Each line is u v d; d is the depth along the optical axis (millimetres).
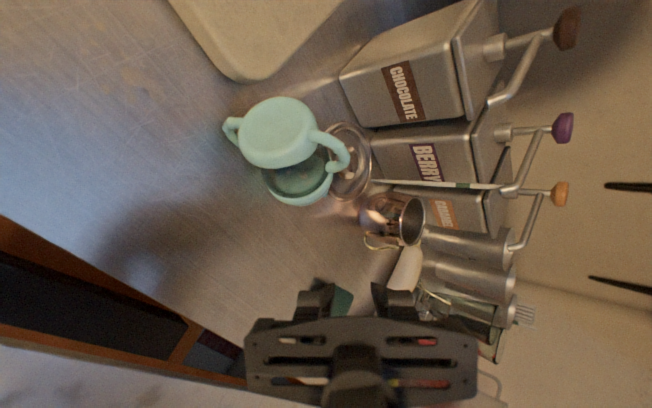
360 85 396
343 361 162
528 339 889
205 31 246
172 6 246
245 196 332
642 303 783
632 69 434
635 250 669
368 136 487
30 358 246
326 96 405
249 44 271
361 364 159
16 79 195
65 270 744
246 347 183
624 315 817
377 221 444
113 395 294
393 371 176
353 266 502
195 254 298
